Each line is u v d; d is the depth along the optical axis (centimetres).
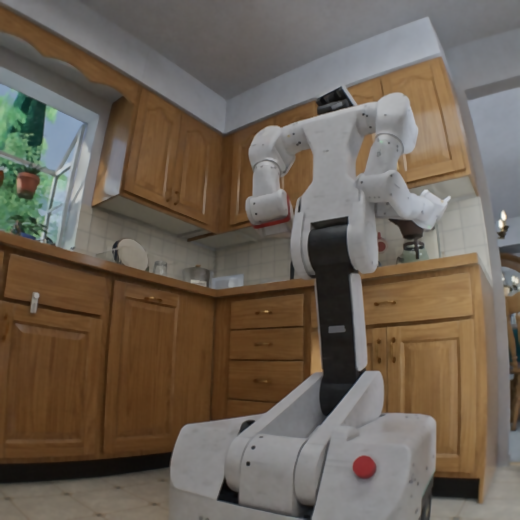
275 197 120.7
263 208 121.8
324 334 108.5
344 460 65.0
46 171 247.2
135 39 225.4
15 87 203.5
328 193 115.5
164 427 168.5
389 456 61.6
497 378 161.1
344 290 106.2
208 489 72.1
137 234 249.1
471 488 118.0
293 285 178.2
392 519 54.0
